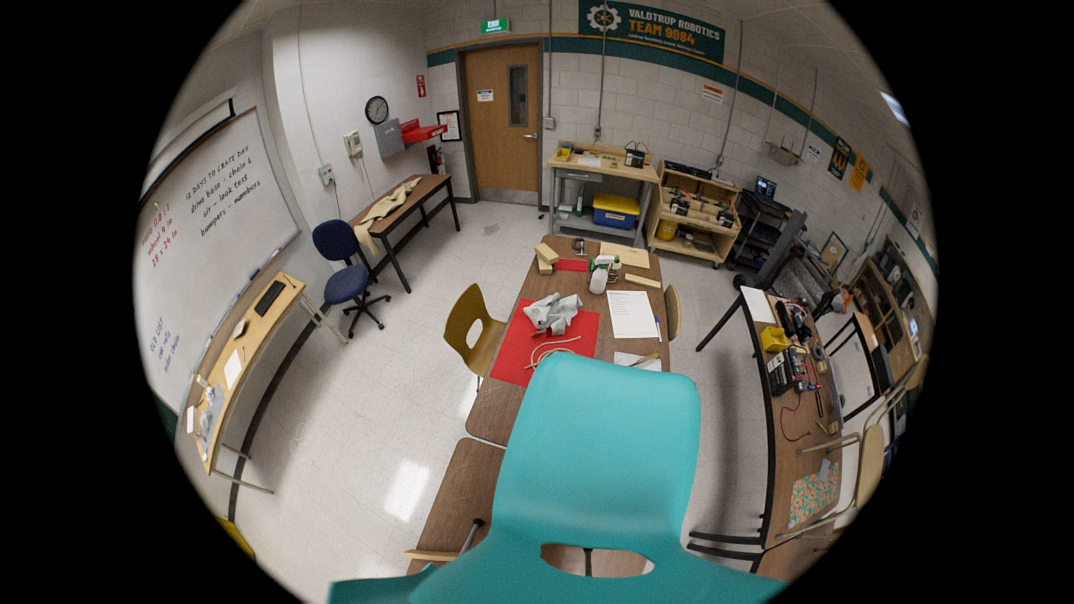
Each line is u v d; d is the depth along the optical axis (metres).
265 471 0.637
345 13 0.744
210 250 0.615
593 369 0.502
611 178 2.649
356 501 0.825
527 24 1.604
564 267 1.331
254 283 1.096
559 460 0.371
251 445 0.730
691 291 2.176
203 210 0.484
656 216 2.247
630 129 2.189
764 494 0.696
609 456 0.372
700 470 1.022
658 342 0.983
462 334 1.201
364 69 1.337
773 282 1.686
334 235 1.562
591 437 0.401
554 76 1.991
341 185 1.648
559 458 0.373
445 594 0.057
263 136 0.854
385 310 2.017
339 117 1.356
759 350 0.898
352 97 1.383
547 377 0.484
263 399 1.067
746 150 1.826
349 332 1.744
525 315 1.104
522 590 0.090
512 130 2.633
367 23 1.026
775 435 0.558
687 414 0.401
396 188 2.242
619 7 1.262
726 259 2.551
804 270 1.295
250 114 0.626
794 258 1.413
